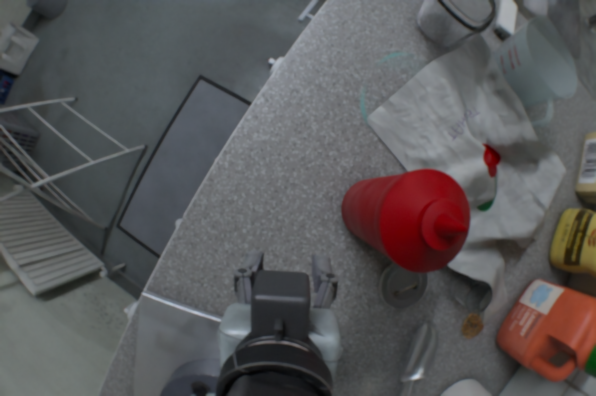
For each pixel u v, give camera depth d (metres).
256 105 0.406
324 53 0.405
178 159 1.309
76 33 1.316
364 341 0.406
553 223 0.405
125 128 1.317
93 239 1.319
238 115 1.307
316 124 0.405
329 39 0.405
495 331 0.406
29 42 1.242
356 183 0.393
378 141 0.405
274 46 1.314
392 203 0.217
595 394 0.173
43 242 0.947
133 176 1.317
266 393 0.077
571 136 0.404
